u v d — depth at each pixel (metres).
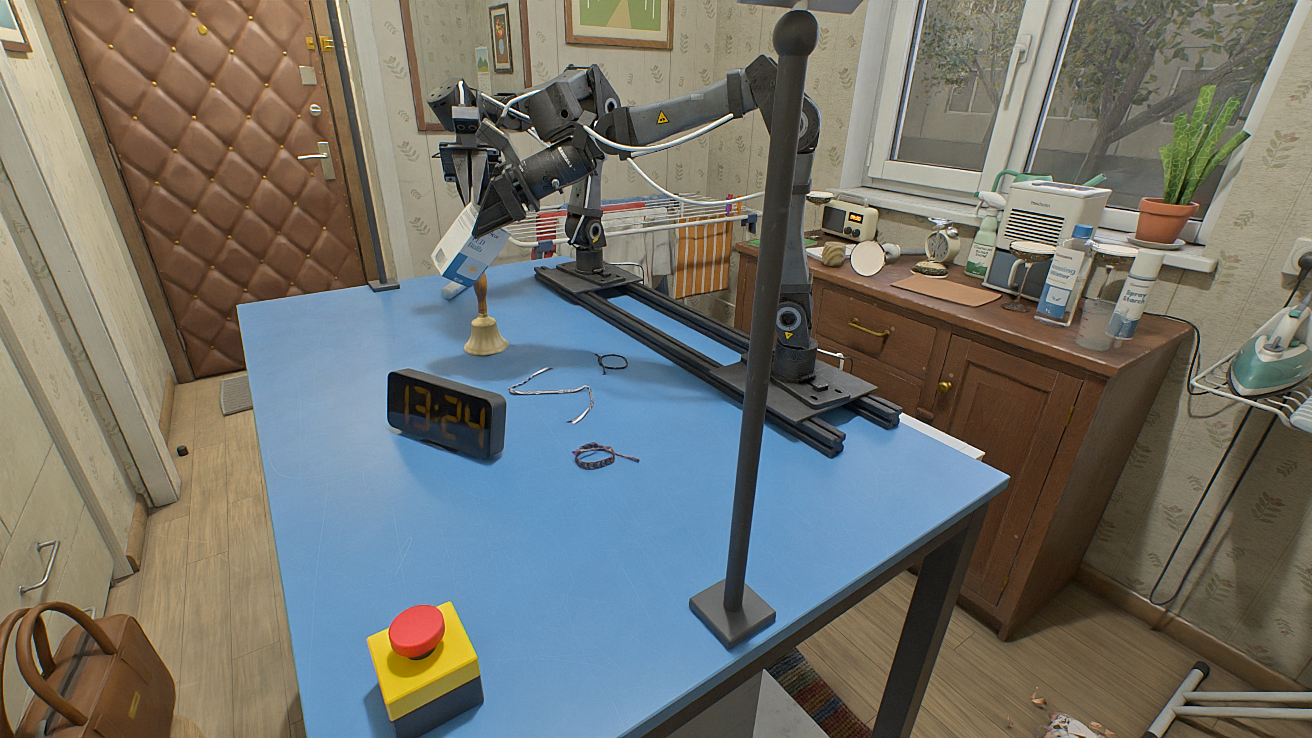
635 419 0.883
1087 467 1.413
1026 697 1.464
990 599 1.592
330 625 0.541
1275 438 1.373
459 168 0.977
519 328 1.197
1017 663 1.550
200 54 2.446
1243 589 1.487
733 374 0.945
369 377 0.989
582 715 0.469
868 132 2.198
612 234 1.988
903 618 1.674
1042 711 1.432
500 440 0.775
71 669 0.785
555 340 1.146
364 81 1.911
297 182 2.802
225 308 2.830
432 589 0.582
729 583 0.537
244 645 1.552
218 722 1.367
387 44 1.919
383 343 1.116
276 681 1.462
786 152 0.371
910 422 0.897
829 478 0.760
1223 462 1.384
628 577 0.601
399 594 0.575
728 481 0.750
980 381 1.477
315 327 1.180
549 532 0.658
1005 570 1.536
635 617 0.556
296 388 0.949
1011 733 1.381
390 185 2.069
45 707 0.737
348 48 1.944
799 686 1.468
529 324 1.218
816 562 0.625
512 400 0.928
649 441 0.830
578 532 0.659
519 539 0.647
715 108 0.775
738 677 0.555
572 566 0.613
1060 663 1.553
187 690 1.436
